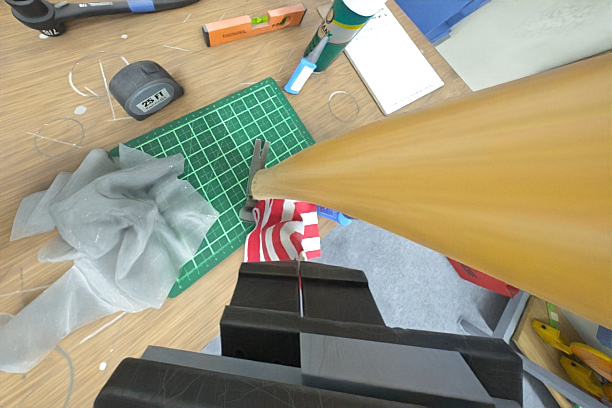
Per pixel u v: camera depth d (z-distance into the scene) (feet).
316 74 1.250
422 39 1.616
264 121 1.051
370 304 0.195
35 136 0.814
